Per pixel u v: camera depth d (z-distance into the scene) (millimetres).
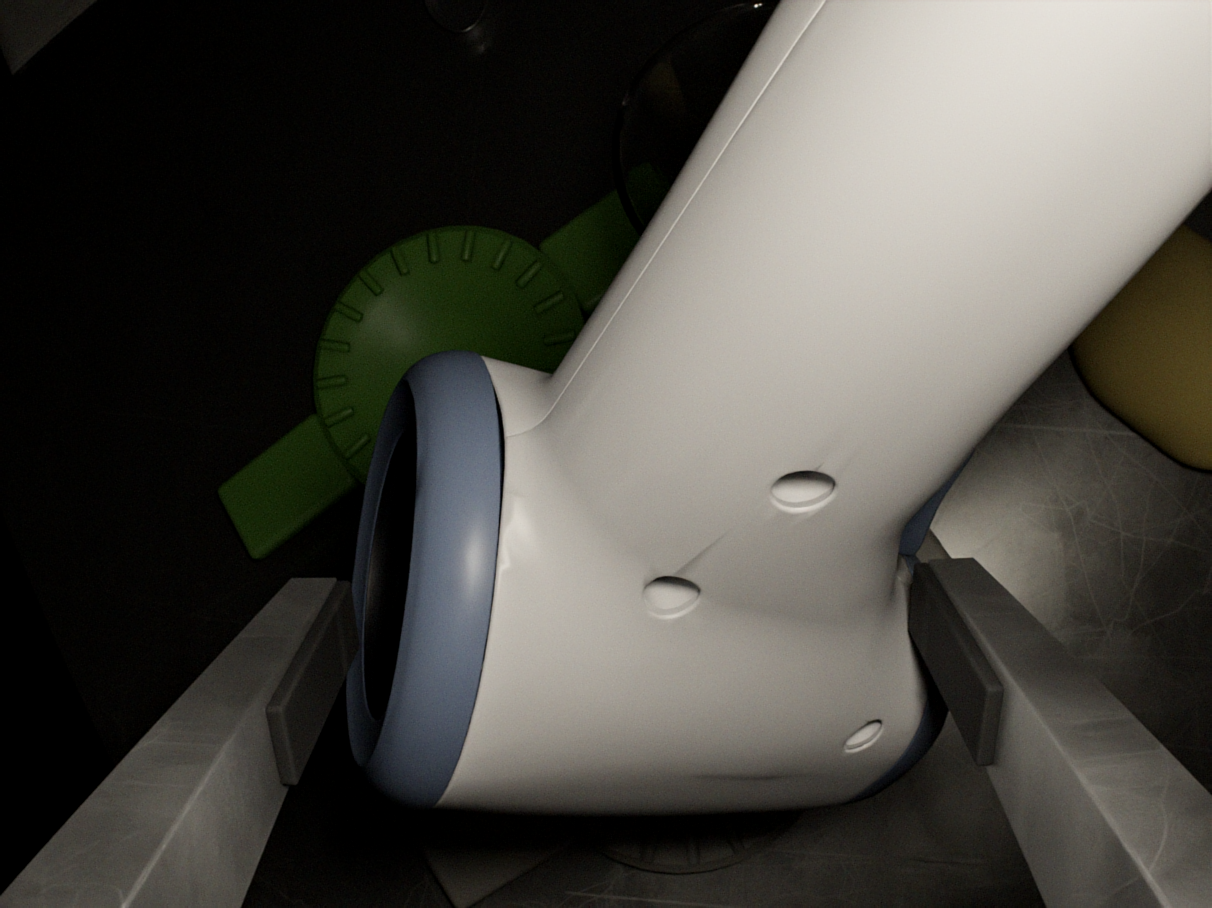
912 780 319
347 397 366
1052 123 63
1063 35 59
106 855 78
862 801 321
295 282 399
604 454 100
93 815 83
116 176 431
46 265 430
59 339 420
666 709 117
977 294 75
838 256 76
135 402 405
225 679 109
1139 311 285
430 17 411
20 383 421
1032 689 99
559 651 108
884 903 313
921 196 70
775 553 103
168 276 413
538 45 398
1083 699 96
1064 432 329
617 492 101
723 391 89
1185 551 313
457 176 393
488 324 372
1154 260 287
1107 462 324
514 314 365
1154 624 311
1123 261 74
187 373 402
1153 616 312
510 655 106
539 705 109
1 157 451
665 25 388
